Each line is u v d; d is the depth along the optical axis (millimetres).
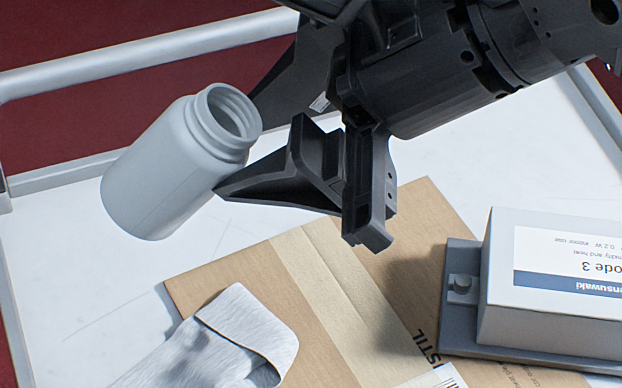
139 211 607
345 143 544
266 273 839
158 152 588
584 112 944
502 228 795
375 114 541
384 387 780
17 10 2299
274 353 770
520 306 754
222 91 597
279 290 830
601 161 911
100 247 861
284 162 554
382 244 519
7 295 817
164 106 2131
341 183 532
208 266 843
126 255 856
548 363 784
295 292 829
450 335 793
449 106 535
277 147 922
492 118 940
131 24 2270
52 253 857
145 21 2275
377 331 808
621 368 780
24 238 866
